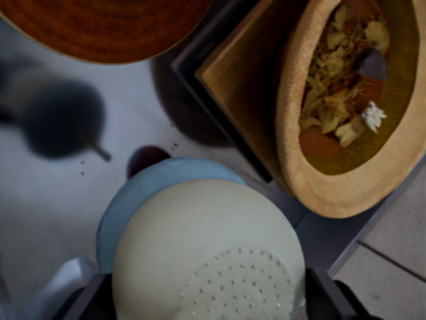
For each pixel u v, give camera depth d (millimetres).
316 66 301
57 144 252
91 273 304
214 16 288
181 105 299
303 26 218
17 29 211
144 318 124
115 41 237
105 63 245
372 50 298
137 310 125
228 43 277
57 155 254
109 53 241
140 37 245
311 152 337
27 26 210
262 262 129
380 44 334
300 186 262
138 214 145
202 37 289
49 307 292
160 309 121
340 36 294
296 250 142
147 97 279
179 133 307
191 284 120
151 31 247
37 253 270
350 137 342
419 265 388
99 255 172
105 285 139
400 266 397
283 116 232
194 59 291
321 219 446
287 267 133
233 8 296
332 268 402
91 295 130
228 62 279
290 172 253
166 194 145
